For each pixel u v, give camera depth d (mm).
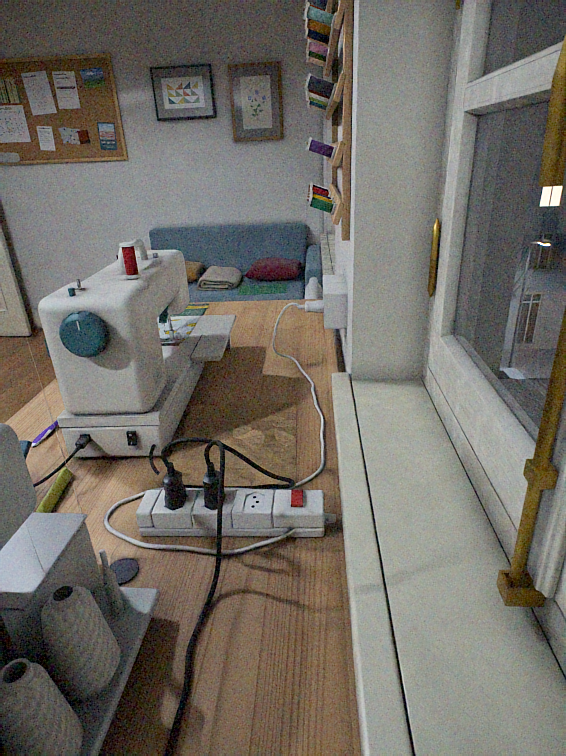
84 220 3634
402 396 914
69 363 757
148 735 438
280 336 1360
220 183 3465
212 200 3518
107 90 3250
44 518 530
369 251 877
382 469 711
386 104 778
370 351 960
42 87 3266
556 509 410
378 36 741
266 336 1366
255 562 613
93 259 3757
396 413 857
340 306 1079
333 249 2288
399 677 436
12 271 3624
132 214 3594
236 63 3150
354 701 456
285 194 3470
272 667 489
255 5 3016
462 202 734
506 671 435
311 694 463
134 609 521
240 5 3021
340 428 820
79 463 834
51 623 403
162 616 549
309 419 932
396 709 409
